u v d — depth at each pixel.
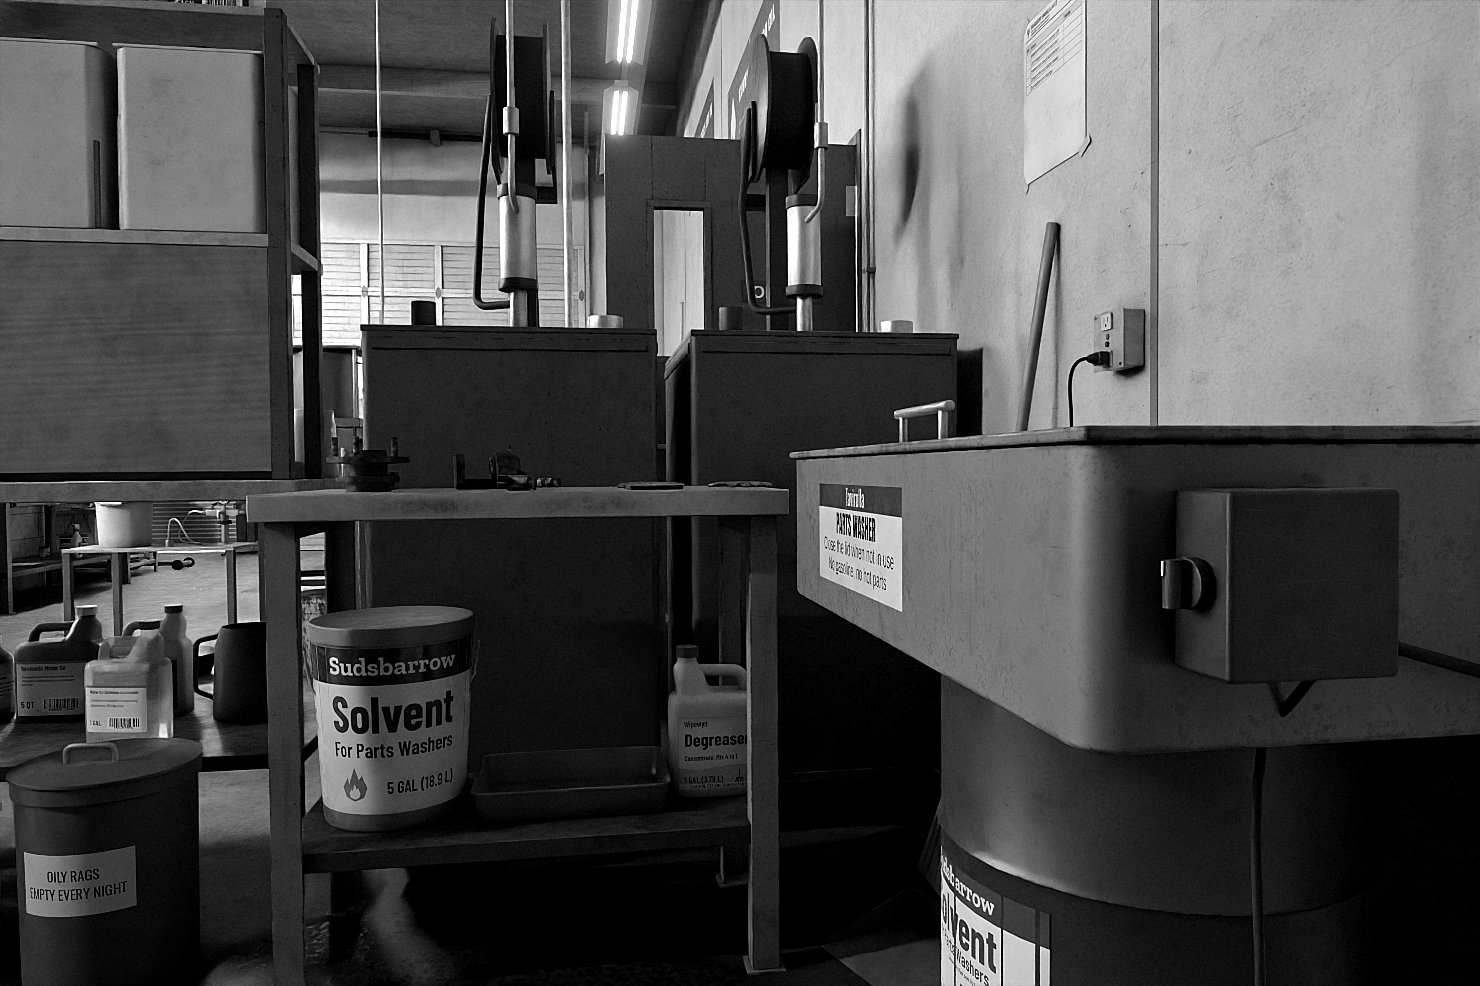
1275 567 0.599
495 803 1.781
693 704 1.910
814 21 4.223
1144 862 0.942
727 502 1.707
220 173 2.166
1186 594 0.621
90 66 2.123
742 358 2.372
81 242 2.118
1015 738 1.019
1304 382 1.379
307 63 2.415
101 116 2.142
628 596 2.342
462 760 1.855
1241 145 1.505
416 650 1.745
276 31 2.168
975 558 0.830
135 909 1.708
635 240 3.468
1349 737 0.679
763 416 2.383
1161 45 1.708
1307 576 0.603
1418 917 1.198
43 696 2.531
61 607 6.747
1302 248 1.380
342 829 1.764
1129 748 0.652
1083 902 0.968
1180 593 0.615
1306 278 1.373
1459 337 1.133
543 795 1.794
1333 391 1.326
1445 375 1.153
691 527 2.382
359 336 11.562
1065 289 2.059
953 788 1.124
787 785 2.416
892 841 2.398
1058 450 0.682
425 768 1.770
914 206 2.985
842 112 3.790
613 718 2.344
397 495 1.619
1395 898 1.232
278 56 2.170
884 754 2.453
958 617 0.869
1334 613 0.606
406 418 2.251
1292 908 0.928
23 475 2.245
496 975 1.772
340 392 4.378
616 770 2.055
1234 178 1.522
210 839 2.441
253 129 2.176
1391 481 0.678
